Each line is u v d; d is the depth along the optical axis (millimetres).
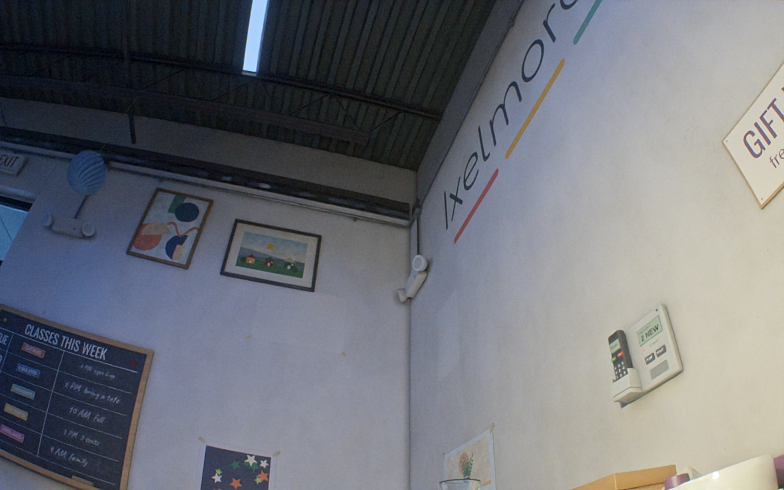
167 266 2655
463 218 2405
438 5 2883
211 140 3531
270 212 3183
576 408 1180
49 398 1856
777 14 658
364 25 2971
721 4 829
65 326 2128
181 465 1993
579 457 1103
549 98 1693
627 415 977
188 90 3332
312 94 3449
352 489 2237
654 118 1079
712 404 740
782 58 659
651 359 919
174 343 2386
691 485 250
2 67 2735
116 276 2476
